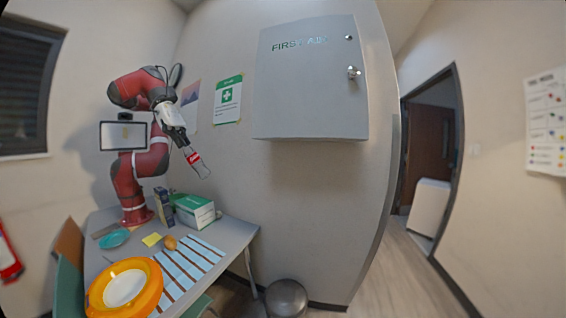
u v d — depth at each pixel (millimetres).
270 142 529
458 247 408
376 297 539
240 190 610
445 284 366
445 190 829
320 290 536
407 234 1149
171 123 295
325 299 534
